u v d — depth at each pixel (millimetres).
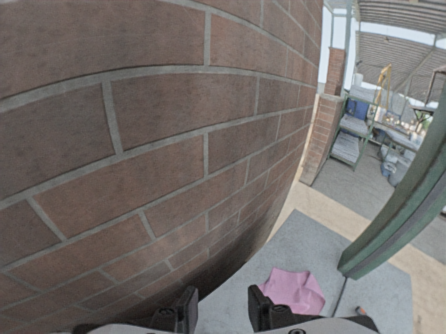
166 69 142
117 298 209
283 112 371
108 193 147
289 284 307
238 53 197
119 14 82
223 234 414
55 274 104
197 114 197
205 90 189
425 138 138
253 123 293
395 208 185
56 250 105
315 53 412
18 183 67
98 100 108
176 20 120
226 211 362
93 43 81
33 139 72
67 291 120
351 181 1959
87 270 145
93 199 135
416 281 439
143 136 157
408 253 699
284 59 286
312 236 447
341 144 2443
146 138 161
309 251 396
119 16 83
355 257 260
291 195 1762
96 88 102
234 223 432
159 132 169
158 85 145
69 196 112
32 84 58
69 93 85
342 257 329
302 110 479
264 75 259
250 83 242
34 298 74
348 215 1373
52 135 85
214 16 143
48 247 97
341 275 294
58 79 73
